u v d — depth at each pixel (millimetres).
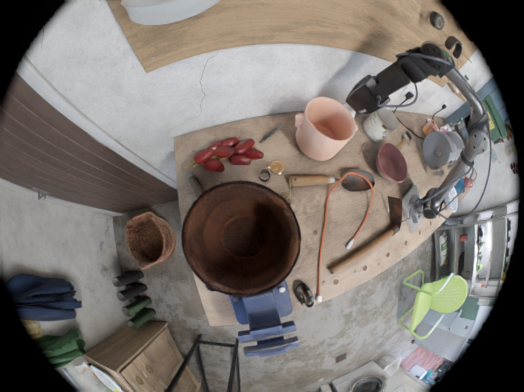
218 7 161
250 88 425
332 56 323
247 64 336
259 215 473
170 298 1206
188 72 314
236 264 443
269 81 409
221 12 173
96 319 629
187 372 869
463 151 169
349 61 335
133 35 152
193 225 355
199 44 235
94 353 334
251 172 517
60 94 153
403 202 478
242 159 495
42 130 183
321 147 426
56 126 222
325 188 507
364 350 1000
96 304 724
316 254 462
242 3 161
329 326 1134
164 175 829
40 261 340
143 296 1193
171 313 1168
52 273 417
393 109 599
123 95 293
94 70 177
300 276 448
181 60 273
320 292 434
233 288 322
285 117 564
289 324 313
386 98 299
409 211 451
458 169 204
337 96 508
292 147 537
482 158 465
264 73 376
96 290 805
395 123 441
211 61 303
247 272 425
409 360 743
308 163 525
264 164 523
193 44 231
